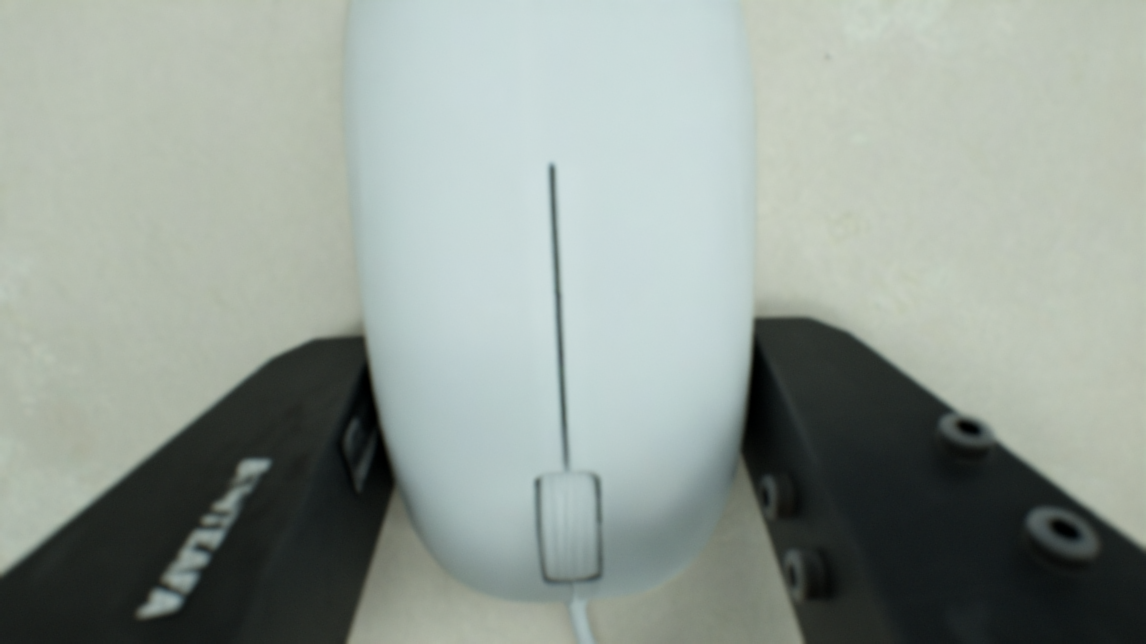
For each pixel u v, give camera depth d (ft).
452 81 0.240
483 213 0.244
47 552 0.220
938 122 0.370
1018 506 0.227
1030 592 0.199
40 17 0.341
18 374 0.365
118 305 0.362
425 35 0.241
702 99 0.250
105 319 0.363
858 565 0.209
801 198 0.372
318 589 0.246
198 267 0.361
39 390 0.366
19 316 0.360
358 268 0.279
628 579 0.316
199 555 0.215
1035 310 0.388
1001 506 0.227
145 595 0.204
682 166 0.249
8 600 0.205
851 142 0.369
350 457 0.282
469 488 0.278
